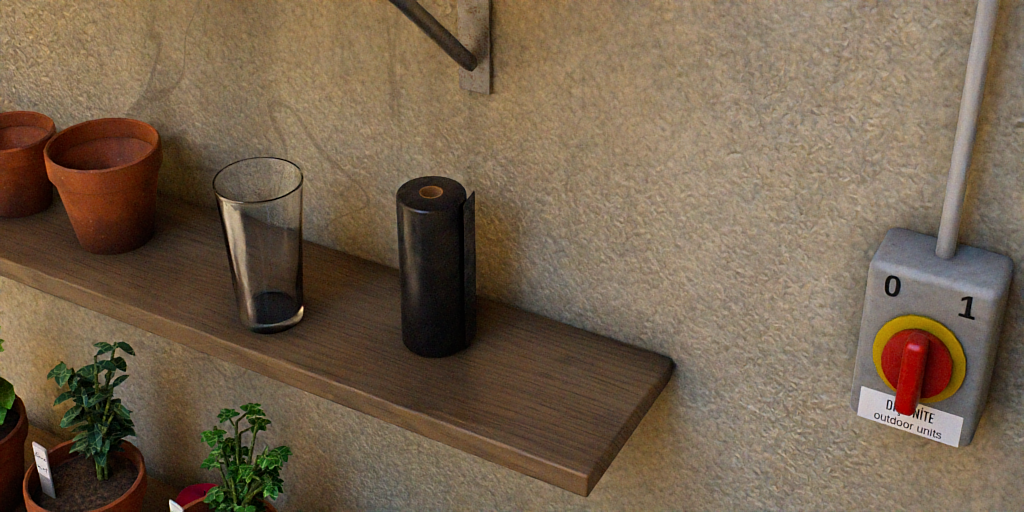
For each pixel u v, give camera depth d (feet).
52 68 5.484
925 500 4.316
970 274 3.731
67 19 5.318
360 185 4.931
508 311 4.778
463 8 4.357
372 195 4.923
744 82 4.005
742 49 3.963
